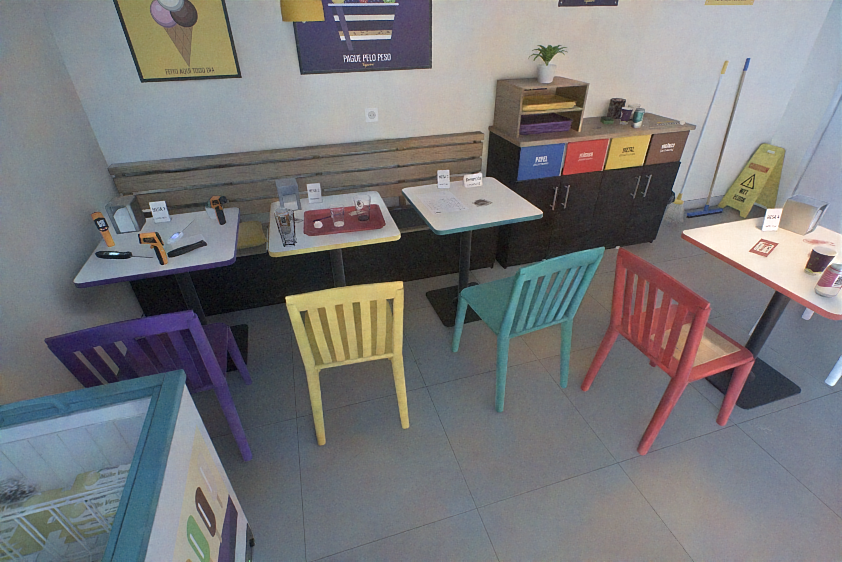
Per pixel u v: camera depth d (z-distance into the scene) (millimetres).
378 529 1577
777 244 1890
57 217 1848
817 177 3573
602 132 2783
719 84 3203
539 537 1547
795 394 2083
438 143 2845
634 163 2960
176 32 2201
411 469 1781
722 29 3128
